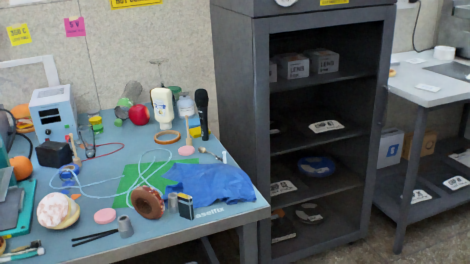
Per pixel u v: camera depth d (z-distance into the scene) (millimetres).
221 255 1826
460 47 1874
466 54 1850
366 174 1634
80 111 1553
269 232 1556
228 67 1487
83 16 1416
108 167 1129
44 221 840
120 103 1426
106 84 1548
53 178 1085
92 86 1531
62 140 1289
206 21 1595
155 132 1338
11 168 967
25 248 807
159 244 848
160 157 1171
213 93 1738
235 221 903
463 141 2378
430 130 2231
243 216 906
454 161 2166
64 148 1124
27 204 948
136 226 877
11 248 820
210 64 1677
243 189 970
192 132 1294
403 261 1733
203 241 1660
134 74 1573
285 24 1211
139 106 1373
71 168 1117
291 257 1667
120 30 1485
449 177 1997
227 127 1665
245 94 1368
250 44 1231
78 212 886
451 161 2167
